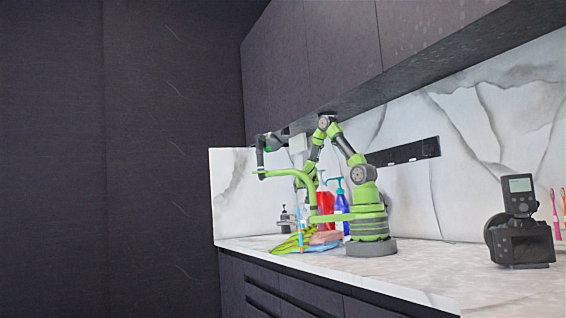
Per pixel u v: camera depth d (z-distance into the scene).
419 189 1.641
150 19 2.537
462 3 0.985
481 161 1.355
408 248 1.402
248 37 2.583
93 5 2.511
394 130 1.781
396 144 1.770
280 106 2.106
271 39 2.203
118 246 2.276
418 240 1.614
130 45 2.462
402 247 1.442
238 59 2.757
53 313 2.195
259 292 1.766
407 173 1.708
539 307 0.614
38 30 2.361
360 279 0.978
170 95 2.524
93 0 2.515
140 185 2.373
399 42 1.209
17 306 2.133
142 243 2.332
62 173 2.308
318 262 1.254
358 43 1.414
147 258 2.332
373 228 1.301
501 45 1.200
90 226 2.330
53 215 2.260
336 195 2.273
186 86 2.576
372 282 0.931
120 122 2.375
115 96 2.383
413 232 1.681
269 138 1.466
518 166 1.229
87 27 2.478
